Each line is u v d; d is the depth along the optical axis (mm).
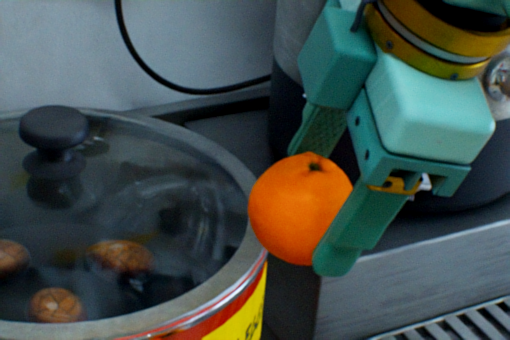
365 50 492
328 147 602
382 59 489
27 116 665
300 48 852
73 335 584
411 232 863
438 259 868
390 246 843
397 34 478
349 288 835
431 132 472
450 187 504
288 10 859
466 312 909
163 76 1004
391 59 485
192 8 984
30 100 951
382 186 510
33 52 931
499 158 858
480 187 862
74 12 931
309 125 589
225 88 1017
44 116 666
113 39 961
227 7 1001
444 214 889
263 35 1034
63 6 924
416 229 867
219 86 1038
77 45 947
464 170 496
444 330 907
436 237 859
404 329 883
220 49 1019
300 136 599
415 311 885
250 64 1043
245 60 1038
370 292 848
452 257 875
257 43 1035
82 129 660
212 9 995
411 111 465
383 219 531
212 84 1033
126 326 594
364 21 507
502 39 472
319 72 499
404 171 503
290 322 871
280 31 883
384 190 512
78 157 681
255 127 996
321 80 498
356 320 856
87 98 977
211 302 621
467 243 876
